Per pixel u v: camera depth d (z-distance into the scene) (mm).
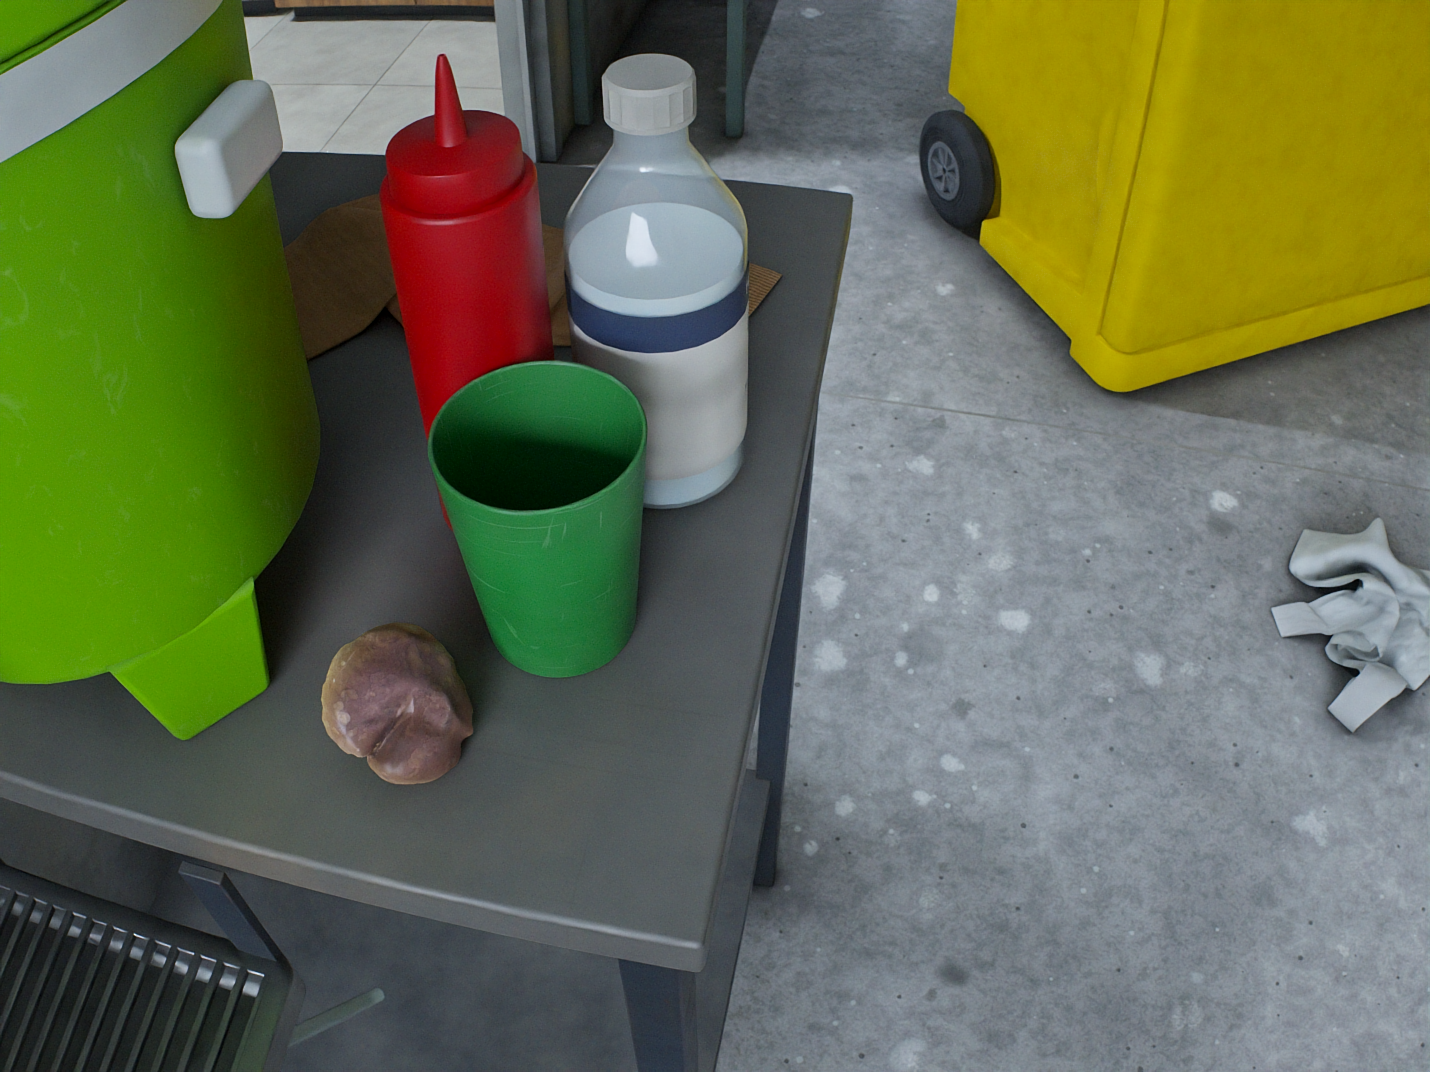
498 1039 945
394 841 423
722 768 445
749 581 503
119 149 293
